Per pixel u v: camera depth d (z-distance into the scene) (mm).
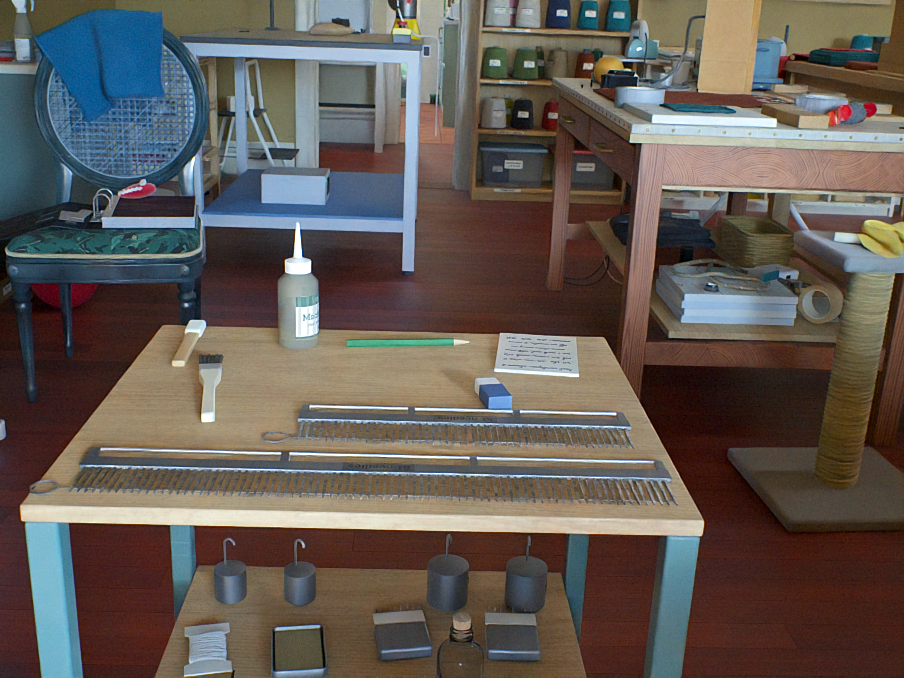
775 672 1711
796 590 1958
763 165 2413
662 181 2402
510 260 4391
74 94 2848
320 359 923
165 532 2079
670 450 2560
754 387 3013
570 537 1064
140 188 2853
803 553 2093
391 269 4170
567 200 3846
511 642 957
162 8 5643
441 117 9678
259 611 1011
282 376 879
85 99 2868
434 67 10908
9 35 4184
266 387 853
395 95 7663
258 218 3999
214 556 1998
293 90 5801
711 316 2655
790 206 4191
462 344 978
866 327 2195
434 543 2078
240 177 4754
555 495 681
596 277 4170
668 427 2701
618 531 659
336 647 960
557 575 1096
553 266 3926
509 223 5128
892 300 2543
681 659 693
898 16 2929
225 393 836
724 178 2421
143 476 688
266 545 2046
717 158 2405
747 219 3459
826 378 3111
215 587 1021
